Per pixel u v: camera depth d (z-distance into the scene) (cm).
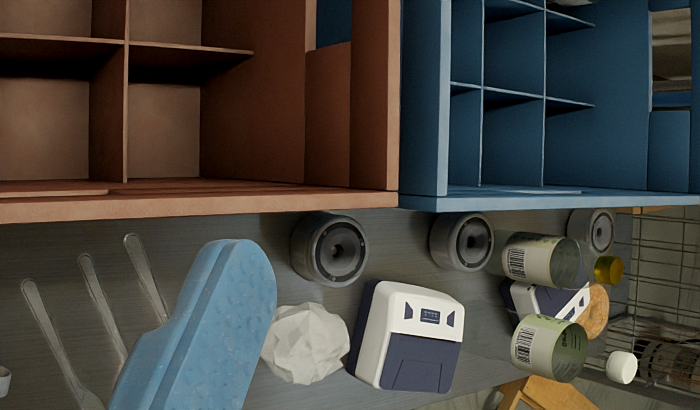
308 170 41.1
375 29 34.9
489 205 39.3
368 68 35.6
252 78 47.0
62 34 48.1
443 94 36.5
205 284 12.6
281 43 43.4
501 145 70.6
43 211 24.8
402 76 39.0
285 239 62.6
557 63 75.2
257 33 46.2
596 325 90.6
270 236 61.6
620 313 226.6
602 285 94.6
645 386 153.0
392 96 34.4
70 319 51.3
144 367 11.2
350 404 68.6
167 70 53.4
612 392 261.0
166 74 53.4
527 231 83.1
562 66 74.6
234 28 49.3
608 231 87.5
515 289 78.1
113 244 53.1
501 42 70.0
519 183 68.6
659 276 276.1
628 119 67.5
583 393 247.6
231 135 50.2
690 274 295.4
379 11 34.5
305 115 41.2
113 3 43.6
